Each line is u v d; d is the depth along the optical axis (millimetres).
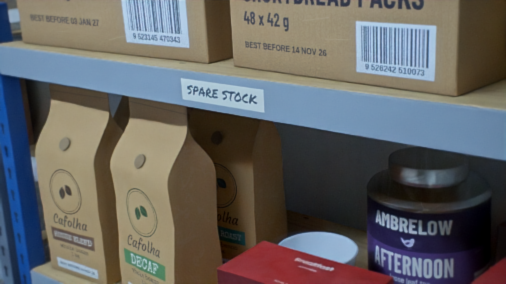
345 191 1379
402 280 1072
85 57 1008
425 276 1056
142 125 1077
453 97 686
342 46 761
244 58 869
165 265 1047
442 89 691
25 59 1102
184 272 1052
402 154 1107
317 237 1117
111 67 975
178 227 1028
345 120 747
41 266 1263
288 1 798
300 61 807
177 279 1045
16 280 1306
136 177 1048
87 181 1127
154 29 952
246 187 1127
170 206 1011
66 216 1178
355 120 739
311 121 776
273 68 838
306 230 1348
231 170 1135
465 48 679
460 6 661
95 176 1119
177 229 1027
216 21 910
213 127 1155
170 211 1014
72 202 1159
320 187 1416
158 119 1052
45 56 1067
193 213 1043
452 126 671
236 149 1121
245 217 1140
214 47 914
